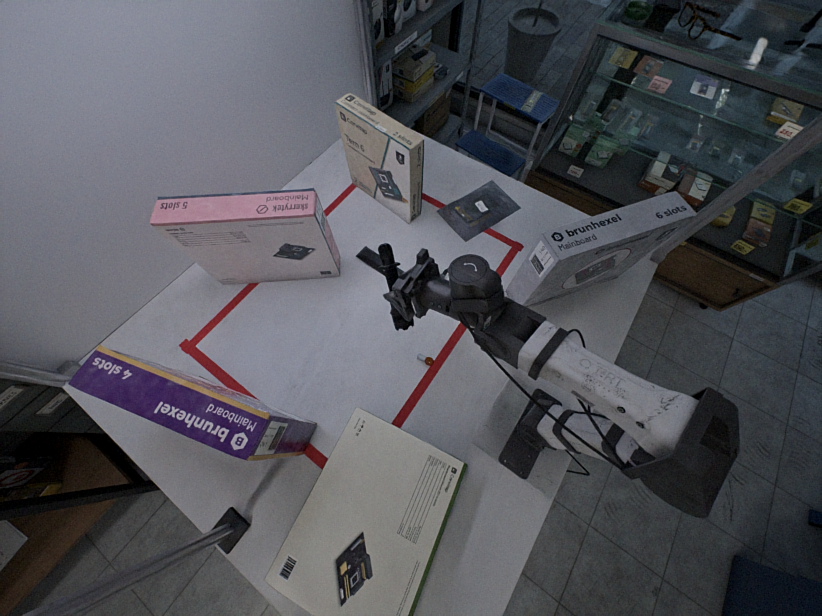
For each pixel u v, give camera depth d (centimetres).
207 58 67.3
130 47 56.8
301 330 82.8
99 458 116.3
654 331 159.4
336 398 75.8
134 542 122.3
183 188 77.5
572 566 120.0
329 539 58.1
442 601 60.4
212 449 71.0
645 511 127.5
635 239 65.4
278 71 81.5
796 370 151.7
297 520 59.4
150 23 57.3
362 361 79.5
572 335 82.7
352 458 63.7
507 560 63.1
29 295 64.0
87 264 69.4
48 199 58.6
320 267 83.8
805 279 172.3
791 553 122.3
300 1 76.8
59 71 51.6
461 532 64.9
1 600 99.8
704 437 33.9
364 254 90.1
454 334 82.6
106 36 53.8
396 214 98.3
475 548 63.8
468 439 72.2
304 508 60.2
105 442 123.5
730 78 95.4
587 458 135.3
